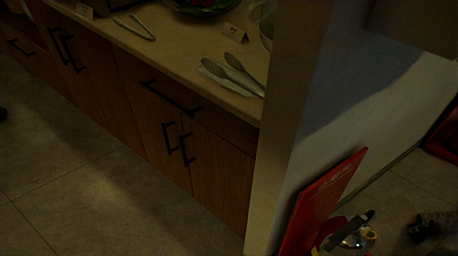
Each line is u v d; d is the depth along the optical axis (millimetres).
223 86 810
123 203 1565
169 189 1612
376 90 793
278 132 710
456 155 1725
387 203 1557
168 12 1043
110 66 1175
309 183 981
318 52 516
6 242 1446
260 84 774
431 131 1753
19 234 1470
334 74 596
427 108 1300
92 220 1510
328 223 1113
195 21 1008
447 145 1748
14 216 1527
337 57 559
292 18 510
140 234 1464
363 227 1043
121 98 1303
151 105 1149
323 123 725
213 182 1206
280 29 538
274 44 566
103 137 1837
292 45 541
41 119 1931
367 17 530
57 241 1447
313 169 911
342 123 803
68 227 1489
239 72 824
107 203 1566
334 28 493
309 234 1372
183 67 861
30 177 1667
